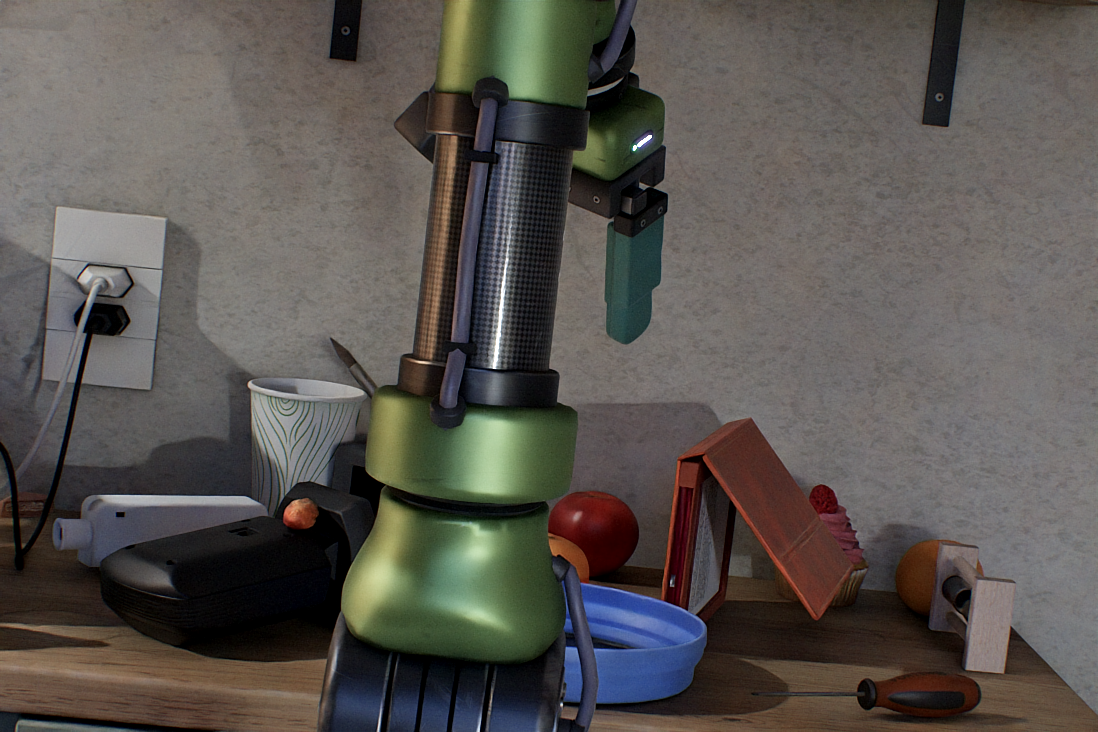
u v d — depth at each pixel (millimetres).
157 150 1839
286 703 1446
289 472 1791
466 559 965
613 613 1640
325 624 1601
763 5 1848
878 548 1907
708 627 1722
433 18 1836
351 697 971
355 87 1840
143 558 1514
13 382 1856
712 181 1863
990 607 1678
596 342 1874
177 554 1516
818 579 1672
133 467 1869
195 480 1872
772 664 1639
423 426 957
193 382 1863
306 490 1607
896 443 1897
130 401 1862
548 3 954
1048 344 1893
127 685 1439
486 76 955
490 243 961
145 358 1849
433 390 965
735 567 1903
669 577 1633
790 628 1747
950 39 1855
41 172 1836
